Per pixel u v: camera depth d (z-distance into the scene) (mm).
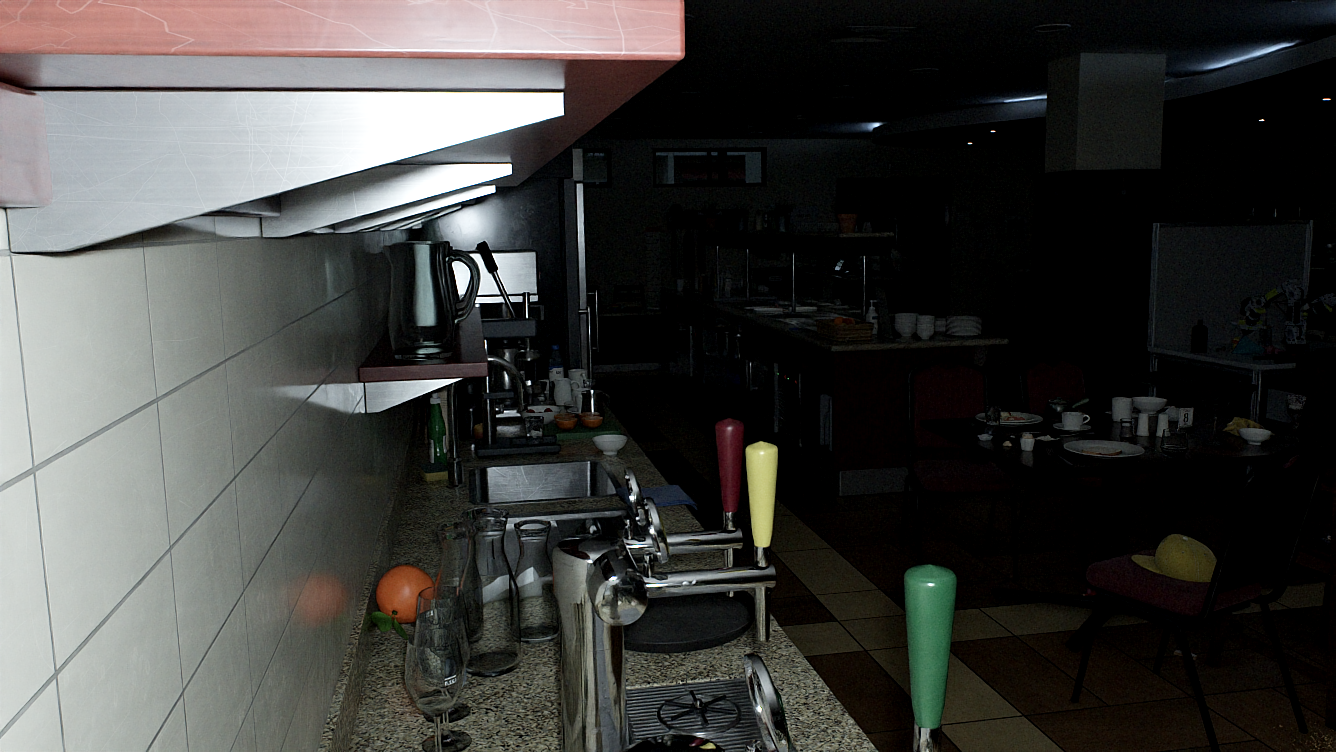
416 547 2350
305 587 1224
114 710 579
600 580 1079
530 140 810
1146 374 5380
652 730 1480
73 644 526
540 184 4425
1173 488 6203
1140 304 7464
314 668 1262
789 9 5946
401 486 2660
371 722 1524
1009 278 16472
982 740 3265
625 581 1075
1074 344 7963
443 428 3075
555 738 1466
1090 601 4267
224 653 829
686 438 7888
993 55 7795
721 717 1518
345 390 1694
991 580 4696
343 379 1674
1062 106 7992
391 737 1478
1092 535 5326
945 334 6395
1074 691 3497
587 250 15175
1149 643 3977
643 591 1082
